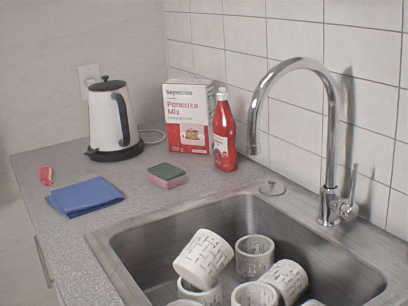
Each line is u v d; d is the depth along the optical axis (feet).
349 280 2.707
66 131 4.991
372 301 2.232
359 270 2.617
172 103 4.262
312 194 3.447
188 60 4.806
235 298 2.820
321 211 2.983
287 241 3.233
